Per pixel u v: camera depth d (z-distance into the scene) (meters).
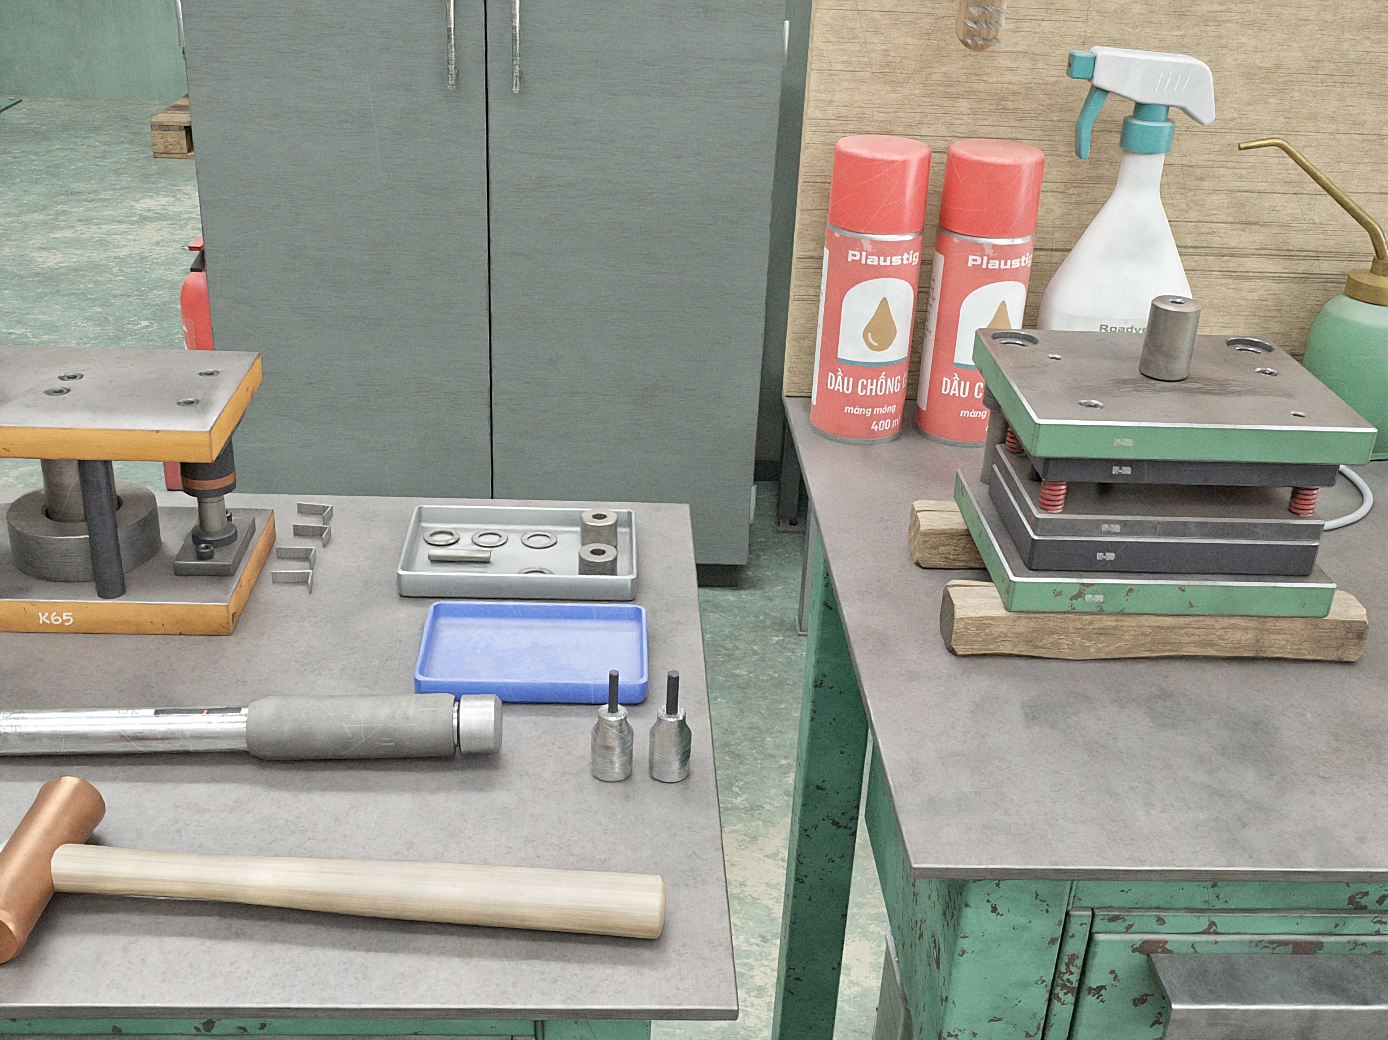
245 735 0.764
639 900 0.660
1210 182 1.057
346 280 2.346
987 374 0.818
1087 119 0.972
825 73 1.013
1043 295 1.038
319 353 2.397
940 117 1.029
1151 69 0.955
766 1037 1.698
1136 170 0.983
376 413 2.446
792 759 2.191
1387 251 1.022
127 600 0.876
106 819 0.729
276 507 1.046
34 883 0.648
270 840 0.720
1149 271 1.003
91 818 0.699
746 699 2.331
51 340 3.637
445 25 2.186
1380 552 0.921
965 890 0.683
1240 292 1.093
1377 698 0.767
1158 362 0.777
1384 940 0.711
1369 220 1.013
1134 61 0.952
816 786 1.228
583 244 2.337
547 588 0.939
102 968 0.638
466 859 0.714
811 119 1.026
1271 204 1.065
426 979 0.641
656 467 2.508
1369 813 0.677
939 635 0.805
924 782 0.684
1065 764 0.702
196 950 0.651
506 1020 0.685
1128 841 0.651
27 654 0.860
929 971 0.748
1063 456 0.732
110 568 0.870
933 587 0.854
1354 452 0.737
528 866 0.711
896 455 1.025
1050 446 0.729
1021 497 0.782
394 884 0.661
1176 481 0.749
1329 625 0.784
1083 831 0.656
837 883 1.273
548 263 2.348
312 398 2.430
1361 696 0.768
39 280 4.052
